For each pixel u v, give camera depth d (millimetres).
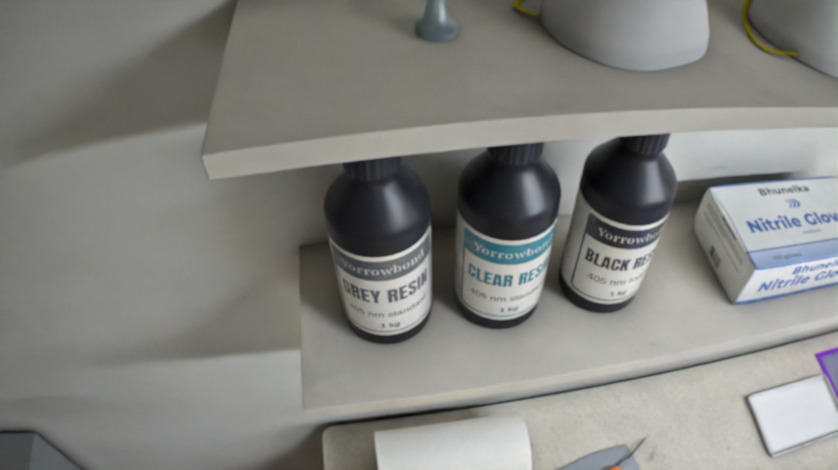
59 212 552
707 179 656
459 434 867
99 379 812
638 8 312
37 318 680
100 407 880
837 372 1007
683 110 311
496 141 313
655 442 953
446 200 628
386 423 998
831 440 917
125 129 493
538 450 957
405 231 451
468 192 467
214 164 297
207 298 698
